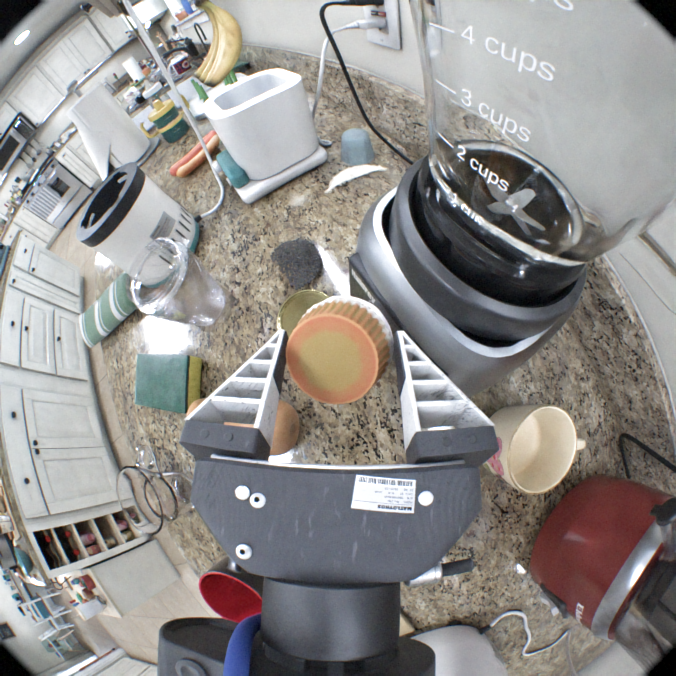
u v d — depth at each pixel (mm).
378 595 60
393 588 65
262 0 221
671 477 110
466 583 213
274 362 144
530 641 149
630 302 160
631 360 173
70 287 1431
